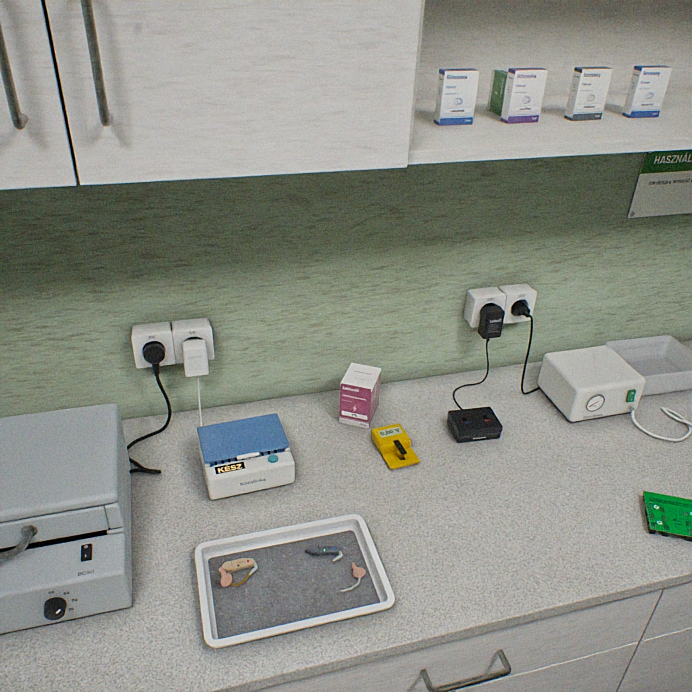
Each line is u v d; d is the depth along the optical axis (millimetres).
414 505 1131
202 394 1321
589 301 1474
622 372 1337
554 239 1356
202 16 689
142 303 1181
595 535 1089
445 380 1448
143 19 676
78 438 1015
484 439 1277
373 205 1202
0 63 630
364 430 1295
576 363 1359
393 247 1261
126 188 1066
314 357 1348
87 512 923
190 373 1202
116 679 856
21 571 890
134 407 1293
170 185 1083
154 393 1289
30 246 1073
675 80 1224
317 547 1031
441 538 1072
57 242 1082
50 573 889
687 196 1386
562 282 1423
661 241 1438
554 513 1127
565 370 1336
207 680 859
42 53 667
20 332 1147
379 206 1207
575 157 1265
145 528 1068
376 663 949
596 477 1205
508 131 951
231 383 1326
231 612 940
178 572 999
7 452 984
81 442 1008
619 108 1103
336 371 1383
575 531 1094
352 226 1213
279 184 1133
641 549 1067
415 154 856
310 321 1299
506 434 1300
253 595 964
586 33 1129
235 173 787
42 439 1011
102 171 744
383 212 1216
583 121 1018
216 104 739
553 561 1041
